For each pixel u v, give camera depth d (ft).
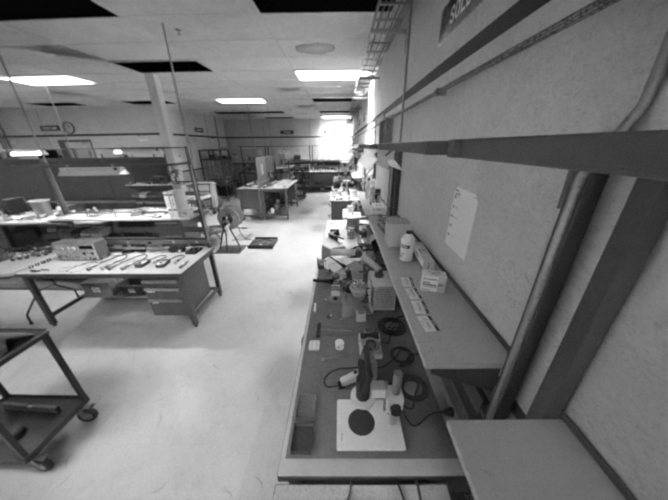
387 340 4.774
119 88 15.914
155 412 6.483
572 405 1.837
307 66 12.089
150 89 13.095
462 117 3.503
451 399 3.241
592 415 1.687
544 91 2.082
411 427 3.291
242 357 8.191
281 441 5.841
